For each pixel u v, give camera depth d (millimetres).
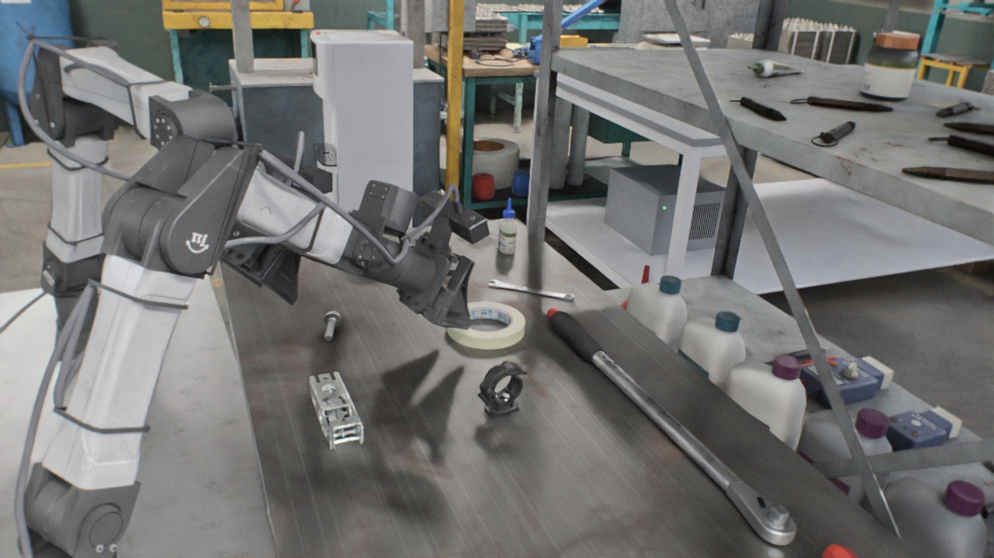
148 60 5323
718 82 1229
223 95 5574
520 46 3960
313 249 823
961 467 1212
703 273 2941
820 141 892
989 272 3697
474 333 1097
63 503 642
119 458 662
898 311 3248
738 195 1791
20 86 847
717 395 1011
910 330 3090
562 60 1390
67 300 1137
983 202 704
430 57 3733
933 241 3389
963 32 4728
